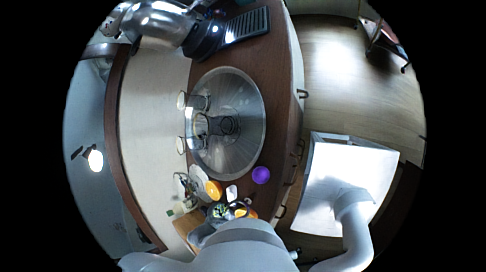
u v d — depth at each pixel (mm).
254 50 238
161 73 333
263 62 230
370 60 374
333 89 722
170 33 165
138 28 83
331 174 264
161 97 364
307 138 922
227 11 272
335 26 481
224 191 352
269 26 188
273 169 245
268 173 228
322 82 772
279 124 228
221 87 308
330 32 556
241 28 232
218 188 314
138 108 286
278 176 239
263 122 243
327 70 717
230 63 287
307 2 391
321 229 264
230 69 266
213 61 328
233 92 284
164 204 399
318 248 753
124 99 224
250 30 217
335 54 620
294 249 975
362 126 591
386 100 361
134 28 74
